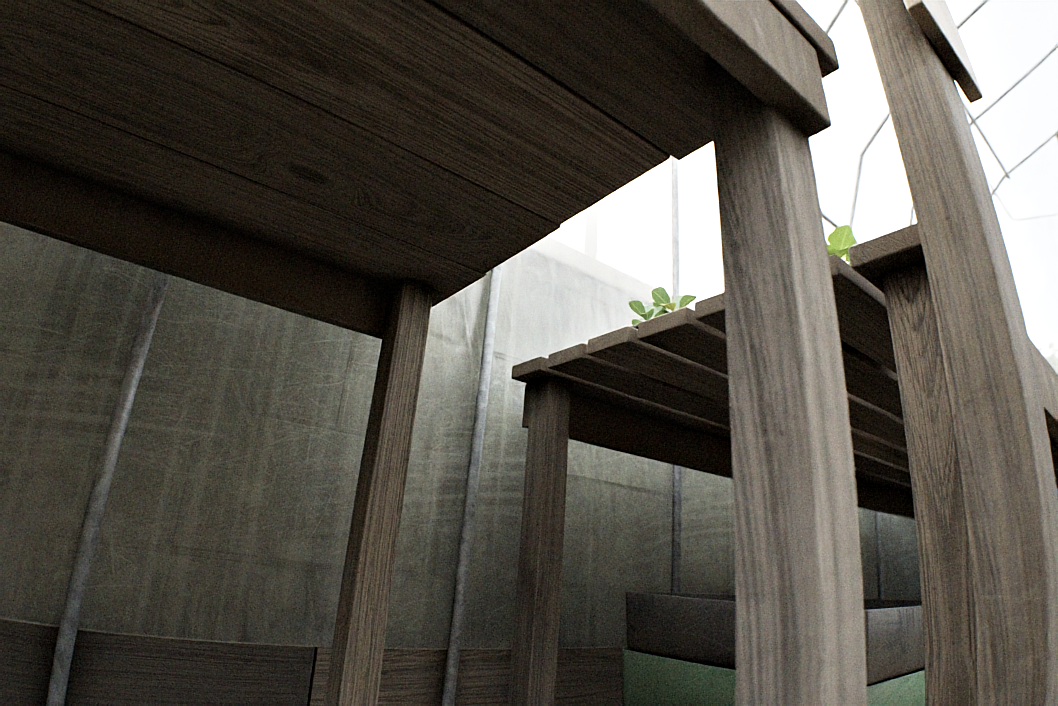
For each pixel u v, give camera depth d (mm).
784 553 260
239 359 829
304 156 539
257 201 619
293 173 566
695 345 702
